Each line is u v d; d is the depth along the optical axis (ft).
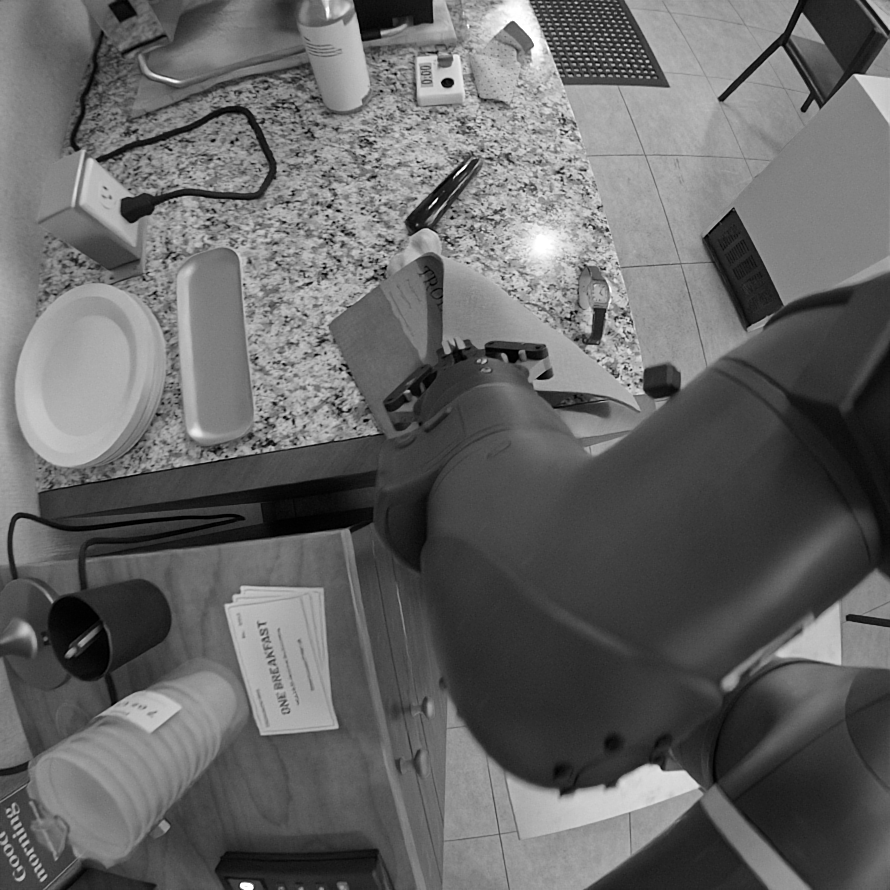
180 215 1.734
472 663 0.411
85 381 1.554
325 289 1.704
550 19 5.080
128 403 1.500
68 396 1.550
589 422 1.668
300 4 1.222
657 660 0.344
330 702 1.226
